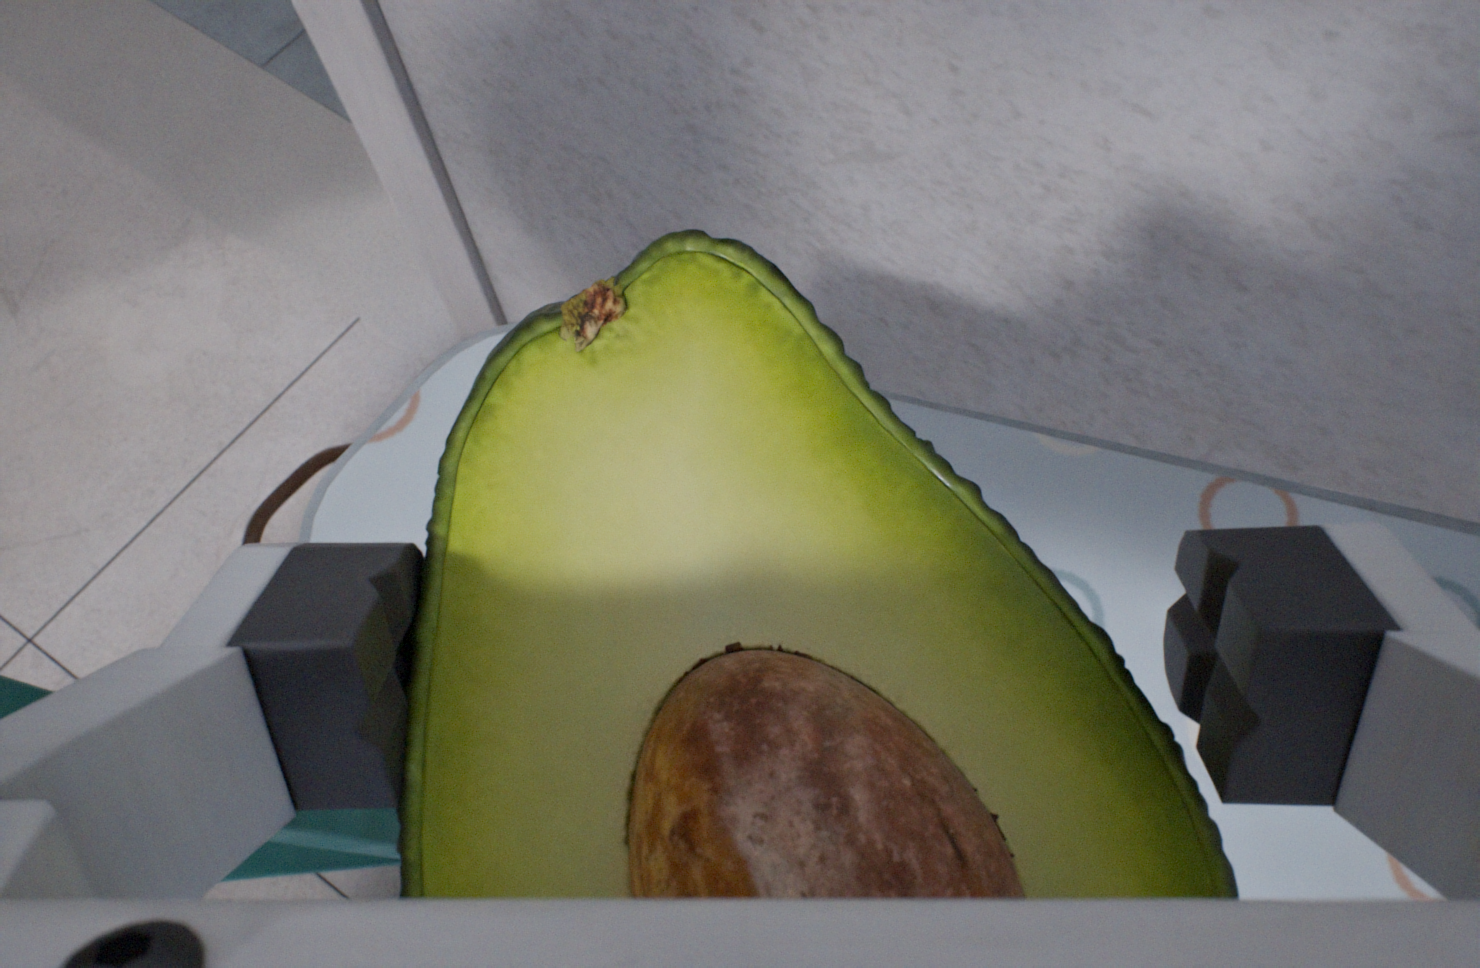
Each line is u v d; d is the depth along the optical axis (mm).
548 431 105
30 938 53
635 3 485
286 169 1384
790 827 83
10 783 74
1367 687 84
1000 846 90
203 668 84
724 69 485
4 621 1181
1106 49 355
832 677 94
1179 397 480
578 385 106
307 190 1372
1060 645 101
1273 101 333
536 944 51
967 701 99
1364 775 86
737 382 107
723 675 94
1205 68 338
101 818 80
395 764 95
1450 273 345
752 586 101
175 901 56
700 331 108
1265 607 85
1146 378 484
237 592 93
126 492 1231
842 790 84
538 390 106
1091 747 98
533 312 115
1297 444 458
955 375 581
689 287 109
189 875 87
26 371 1288
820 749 87
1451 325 361
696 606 101
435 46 631
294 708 90
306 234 1349
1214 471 306
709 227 611
